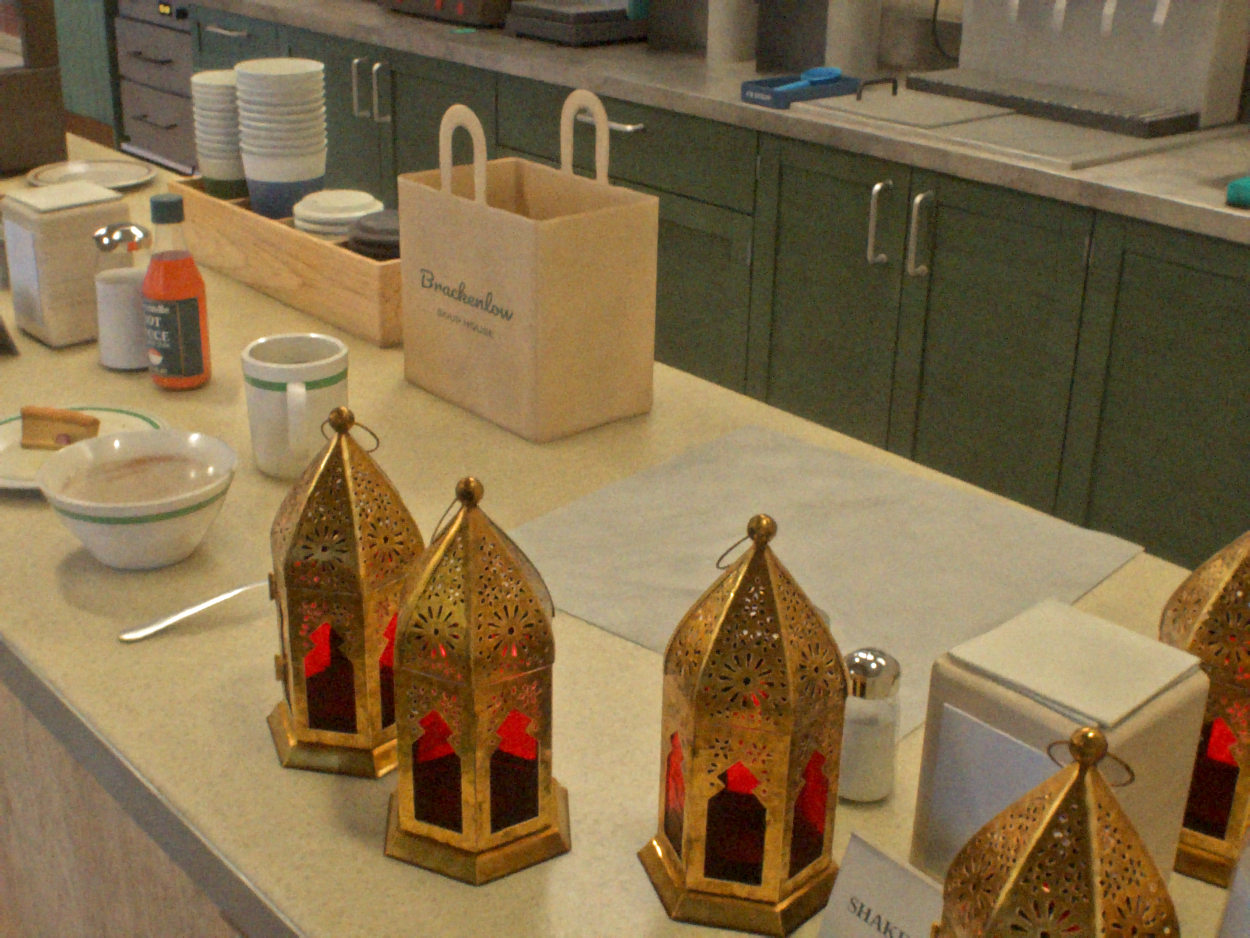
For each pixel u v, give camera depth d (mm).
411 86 3730
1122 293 2428
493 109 3494
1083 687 723
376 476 864
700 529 1195
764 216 2956
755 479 1284
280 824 845
